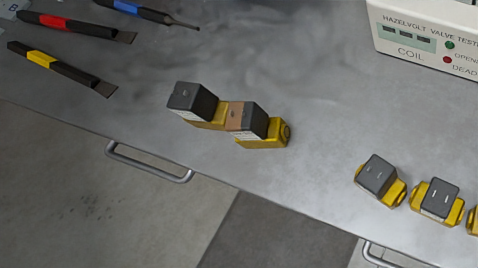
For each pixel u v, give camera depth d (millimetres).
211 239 1241
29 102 429
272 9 478
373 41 455
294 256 1202
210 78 439
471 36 344
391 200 347
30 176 1342
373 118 414
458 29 342
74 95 432
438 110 416
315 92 428
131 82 438
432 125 409
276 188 384
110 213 1284
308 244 1216
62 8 482
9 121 1429
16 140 1398
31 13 459
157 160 1357
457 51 377
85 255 1231
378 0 352
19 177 1342
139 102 428
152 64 448
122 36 454
